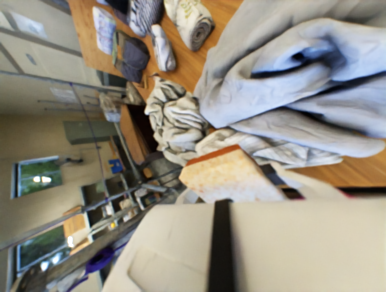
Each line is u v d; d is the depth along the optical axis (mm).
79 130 2925
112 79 1819
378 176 189
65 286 249
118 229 350
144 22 469
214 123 303
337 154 180
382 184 189
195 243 55
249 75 178
